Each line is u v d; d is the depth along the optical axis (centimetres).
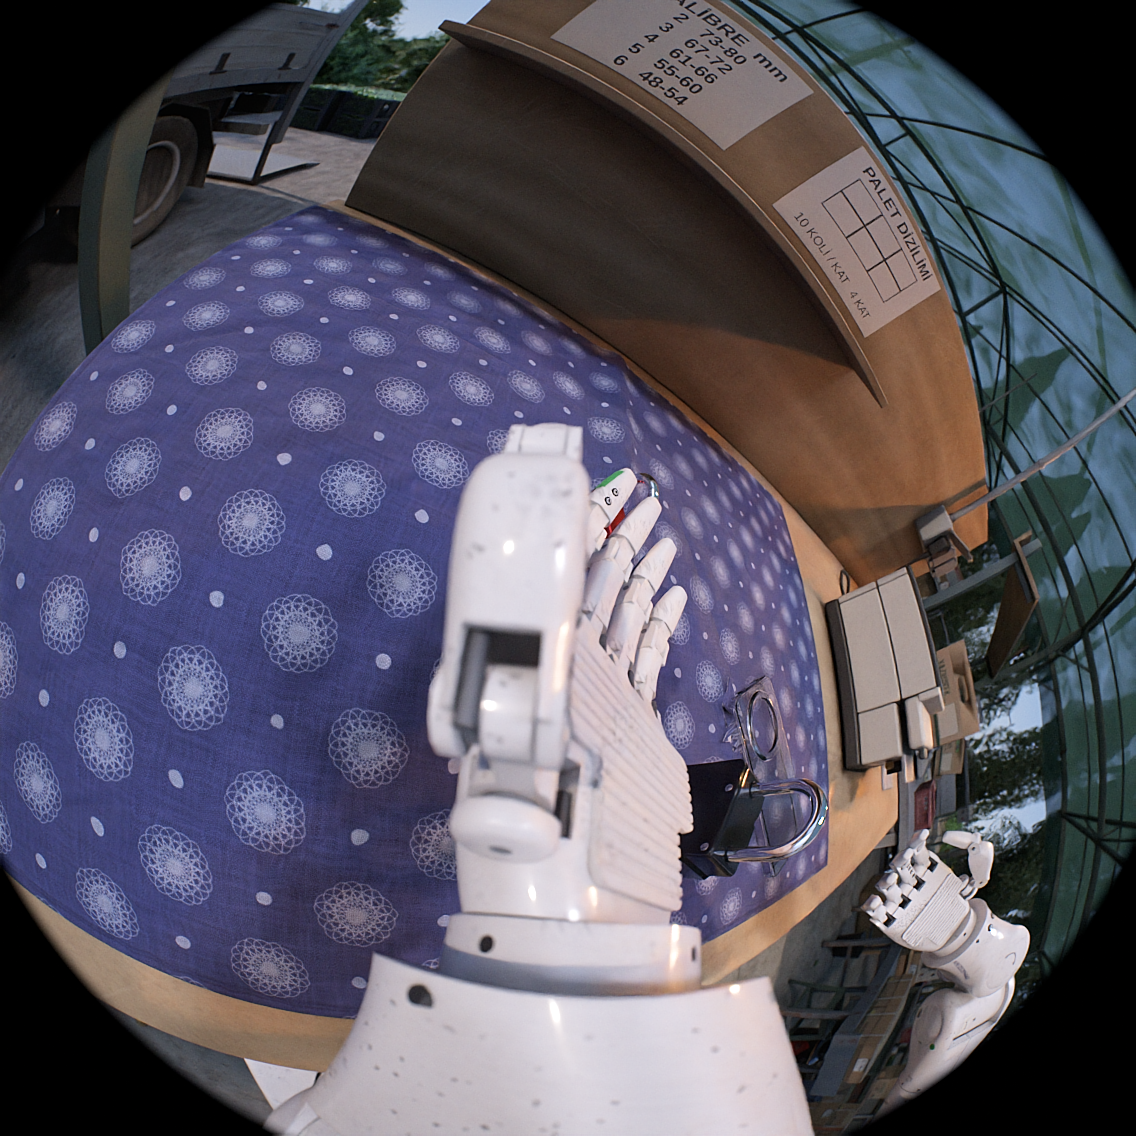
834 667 49.9
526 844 5.0
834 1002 77.3
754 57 8.6
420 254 28.4
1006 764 315.7
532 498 5.5
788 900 24.8
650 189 25.3
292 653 13.1
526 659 6.1
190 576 11.1
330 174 148.9
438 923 11.4
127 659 8.1
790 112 13.4
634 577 18.0
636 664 16.2
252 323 15.8
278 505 14.6
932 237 135.3
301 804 10.9
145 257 56.7
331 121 166.6
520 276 35.1
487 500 5.5
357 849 11.3
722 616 32.8
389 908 10.7
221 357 14.1
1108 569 94.3
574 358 35.4
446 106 16.8
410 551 18.1
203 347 13.4
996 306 160.1
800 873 27.2
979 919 8.4
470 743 5.2
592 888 5.5
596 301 37.5
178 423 11.9
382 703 14.7
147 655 8.8
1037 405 168.2
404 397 21.3
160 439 11.1
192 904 5.7
